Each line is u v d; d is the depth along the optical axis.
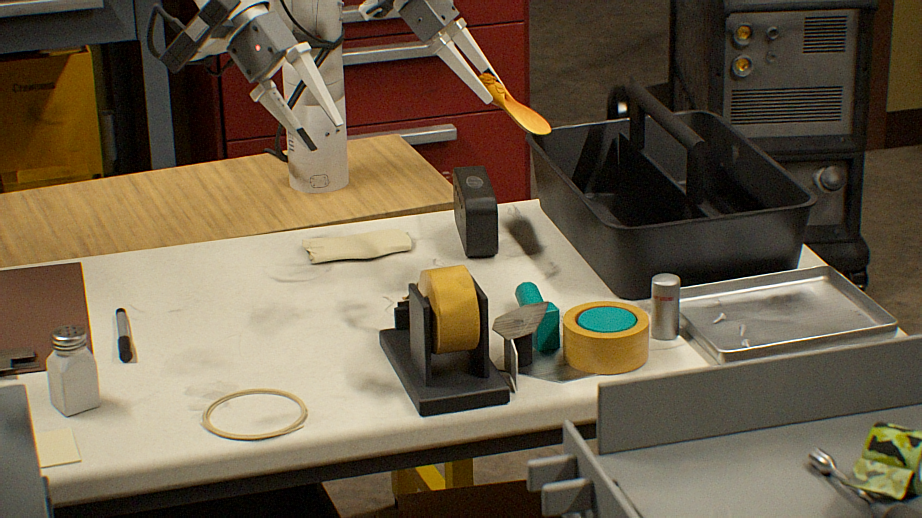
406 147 3.232
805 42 4.083
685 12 4.464
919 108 5.100
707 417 1.895
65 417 2.322
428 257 2.720
